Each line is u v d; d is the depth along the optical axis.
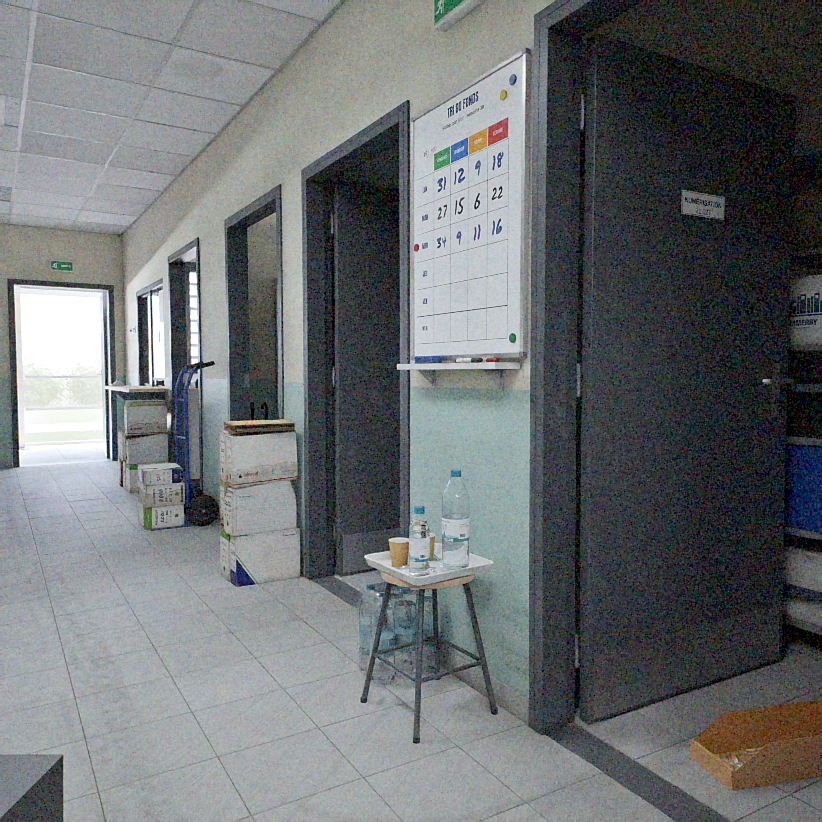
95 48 3.618
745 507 2.508
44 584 3.620
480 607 2.374
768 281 2.520
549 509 2.087
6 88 4.144
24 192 6.517
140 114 4.522
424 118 2.571
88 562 4.025
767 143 2.481
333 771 1.923
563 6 1.952
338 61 3.214
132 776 1.912
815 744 1.904
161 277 6.646
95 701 2.341
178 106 4.380
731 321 2.427
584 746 2.044
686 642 2.373
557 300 2.069
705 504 2.398
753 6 2.705
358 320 3.699
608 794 1.824
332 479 3.710
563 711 2.147
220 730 2.144
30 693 2.407
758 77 2.741
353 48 3.081
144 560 4.056
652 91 2.184
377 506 3.803
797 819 1.739
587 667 2.154
